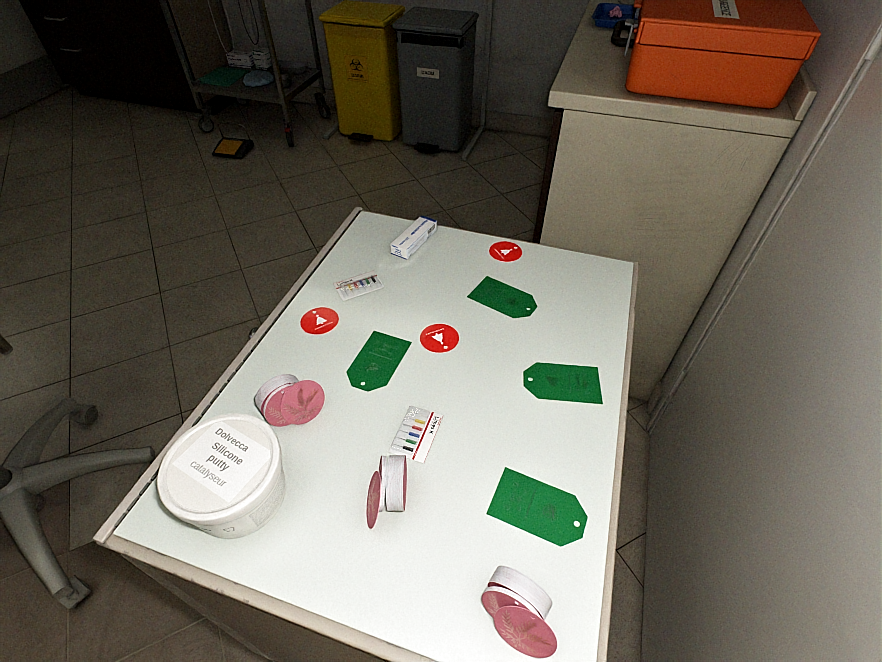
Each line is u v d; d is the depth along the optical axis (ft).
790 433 2.186
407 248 2.371
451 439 1.729
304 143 8.687
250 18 9.007
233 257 6.507
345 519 1.537
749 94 2.887
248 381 1.906
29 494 3.749
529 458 1.678
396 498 1.450
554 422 1.775
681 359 4.189
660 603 3.294
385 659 1.308
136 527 1.522
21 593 3.741
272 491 1.444
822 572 1.753
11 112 9.510
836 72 2.582
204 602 1.796
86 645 3.508
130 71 9.095
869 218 1.981
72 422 4.776
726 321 3.326
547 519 1.532
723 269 3.650
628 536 4.017
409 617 1.351
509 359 1.977
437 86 7.699
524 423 1.773
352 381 1.900
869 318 1.831
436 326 2.098
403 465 1.481
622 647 3.489
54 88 10.181
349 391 1.872
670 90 3.002
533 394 1.857
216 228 6.954
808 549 1.864
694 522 3.042
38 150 8.543
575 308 2.175
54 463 3.841
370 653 1.318
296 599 1.383
